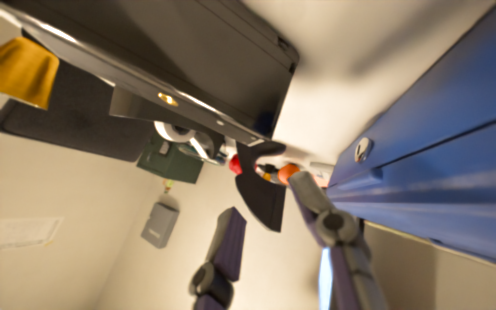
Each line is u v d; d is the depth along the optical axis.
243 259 1.221
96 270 1.527
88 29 0.054
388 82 0.095
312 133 0.192
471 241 0.068
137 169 1.665
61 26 0.051
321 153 0.249
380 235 0.587
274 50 0.084
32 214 1.089
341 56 0.089
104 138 0.601
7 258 1.035
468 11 0.058
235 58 0.075
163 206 1.575
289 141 0.244
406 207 0.067
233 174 1.484
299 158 0.317
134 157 0.759
